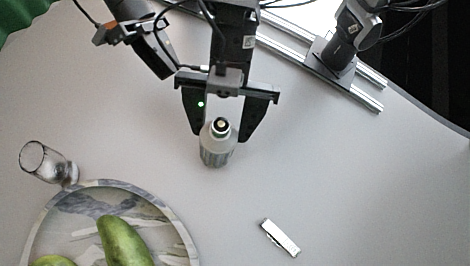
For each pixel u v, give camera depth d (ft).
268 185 1.429
